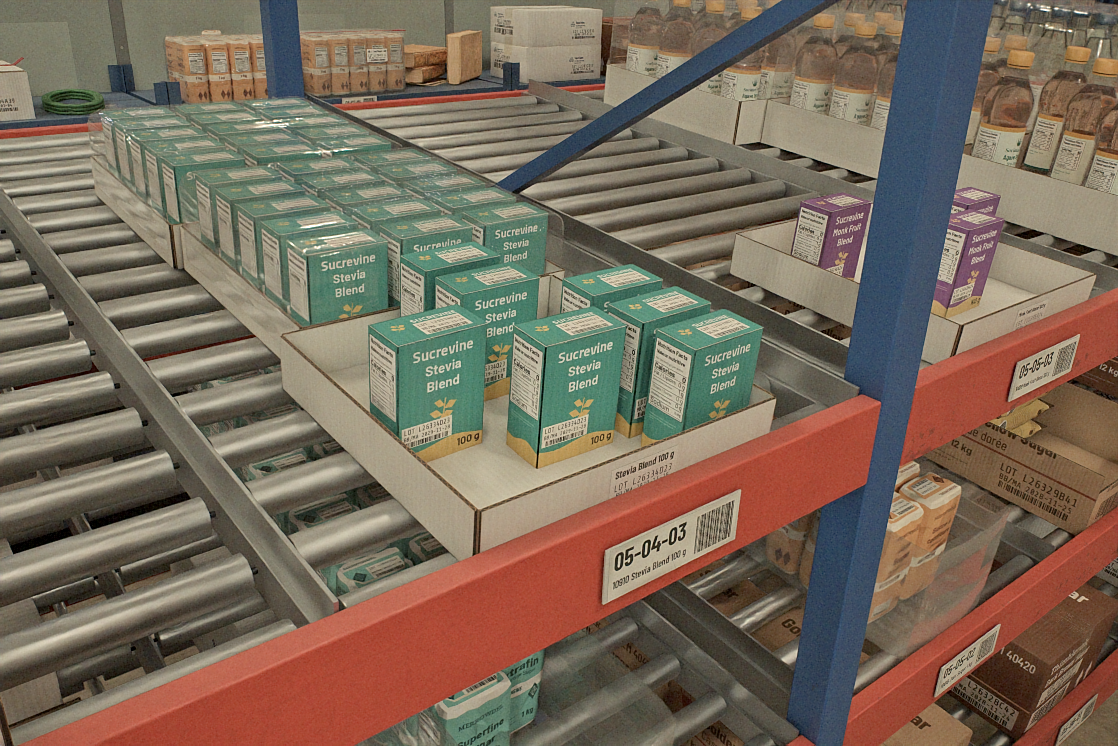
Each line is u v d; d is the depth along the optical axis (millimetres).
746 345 837
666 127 1983
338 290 953
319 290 940
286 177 1169
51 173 1518
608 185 1705
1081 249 2685
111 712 541
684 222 1501
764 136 2011
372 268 968
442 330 788
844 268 1250
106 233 1281
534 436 821
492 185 1517
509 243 1068
